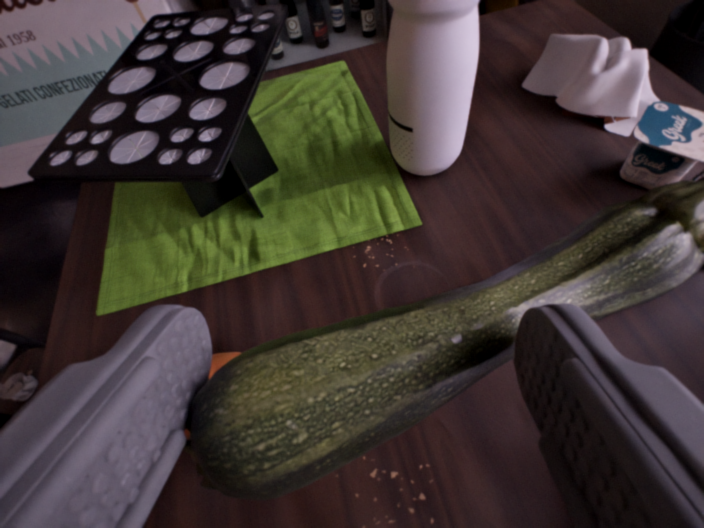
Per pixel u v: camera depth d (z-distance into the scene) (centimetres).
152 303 32.9
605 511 6.2
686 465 5.0
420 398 9.2
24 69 120.6
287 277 32.7
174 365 8.6
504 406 25.1
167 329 8.3
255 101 47.6
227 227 36.5
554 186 34.6
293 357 9.0
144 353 7.5
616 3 133.9
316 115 44.5
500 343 10.1
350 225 34.8
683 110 30.8
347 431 8.6
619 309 11.0
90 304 33.7
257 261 33.8
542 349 8.5
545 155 36.8
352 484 23.7
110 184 42.3
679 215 10.3
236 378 8.8
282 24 31.0
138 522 6.8
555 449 7.8
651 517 5.3
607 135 37.3
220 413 8.3
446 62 26.6
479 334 9.9
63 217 150.7
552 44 40.0
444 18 24.4
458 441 24.3
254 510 23.5
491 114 41.0
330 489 23.7
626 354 25.9
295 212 36.5
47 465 5.3
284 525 22.9
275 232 35.5
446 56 26.3
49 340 32.1
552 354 8.1
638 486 5.1
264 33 29.7
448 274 31.0
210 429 8.2
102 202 40.9
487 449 23.8
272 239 35.1
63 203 155.3
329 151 40.8
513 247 31.6
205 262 34.6
